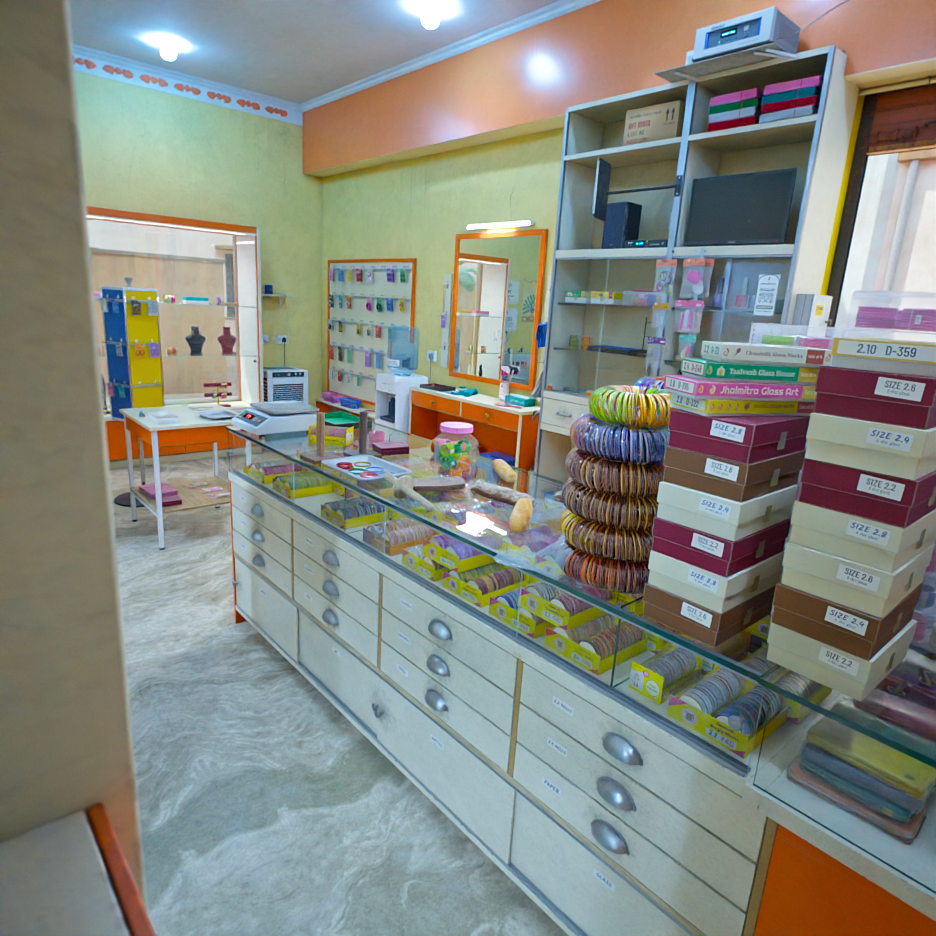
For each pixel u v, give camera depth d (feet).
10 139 0.383
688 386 3.715
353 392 21.384
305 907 5.462
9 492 0.423
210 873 5.726
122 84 17.119
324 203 21.374
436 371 17.990
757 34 8.962
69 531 0.452
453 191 16.540
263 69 17.110
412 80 16.168
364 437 7.870
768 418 3.772
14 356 0.408
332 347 21.784
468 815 5.948
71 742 0.486
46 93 0.389
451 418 17.681
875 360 3.170
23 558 0.437
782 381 3.790
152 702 8.018
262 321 21.103
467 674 5.664
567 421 13.125
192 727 7.607
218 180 19.232
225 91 18.756
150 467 18.259
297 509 7.968
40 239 0.403
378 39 14.665
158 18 14.226
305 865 5.863
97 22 14.646
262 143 19.822
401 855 6.028
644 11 11.248
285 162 20.417
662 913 4.421
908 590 3.565
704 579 3.853
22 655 0.450
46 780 0.480
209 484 14.403
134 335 14.198
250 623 9.539
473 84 14.586
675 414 3.877
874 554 3.275
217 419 12.895
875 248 22.467
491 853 5.735
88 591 0.469
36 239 0.402
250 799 6.584
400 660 6.480
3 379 0.407
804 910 3.584
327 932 5.259
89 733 0.493
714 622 3.840
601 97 12.114
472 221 16.148
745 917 3.878
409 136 16.531
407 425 17.761
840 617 3.404
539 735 5.054
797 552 3.540
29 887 0.434
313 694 8.368
